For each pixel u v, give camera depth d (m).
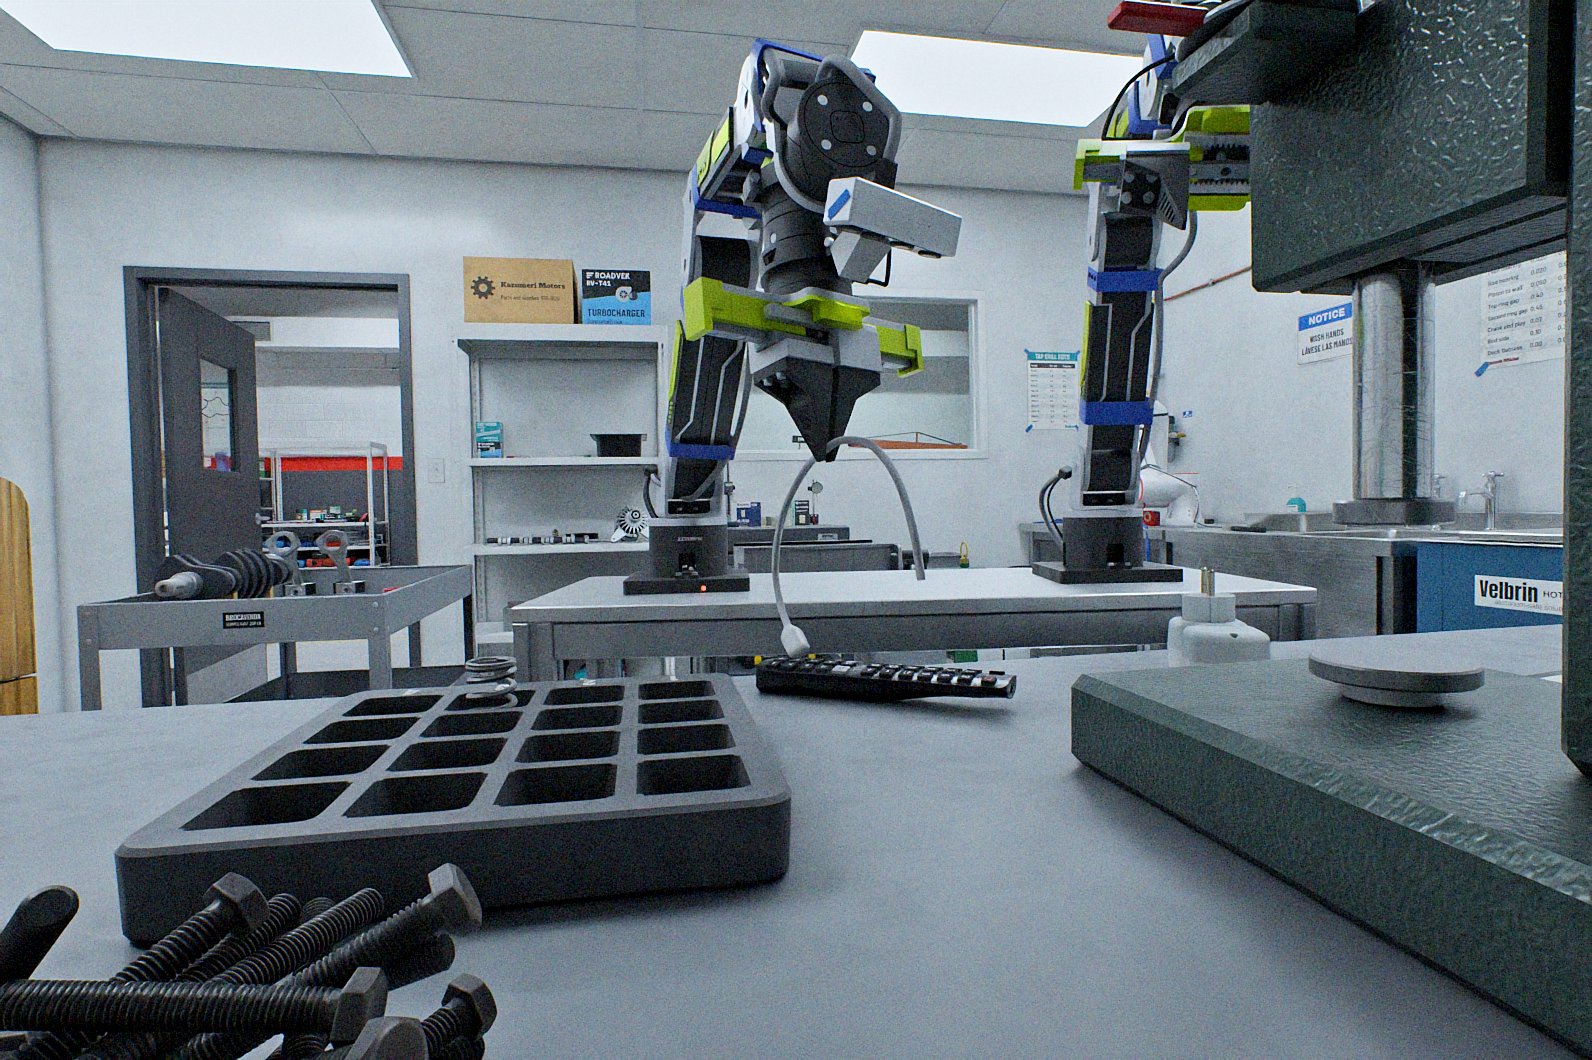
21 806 0.369
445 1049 0.186
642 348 4.058
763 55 0.497
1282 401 3.395
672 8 2.739
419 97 3.289
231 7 2.660
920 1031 0.201
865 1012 0.209
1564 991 0.185
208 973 0.166
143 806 0.366
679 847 0.274
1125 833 0.318
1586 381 0.235
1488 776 0.243
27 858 0.313
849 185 0.455
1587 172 0.234
